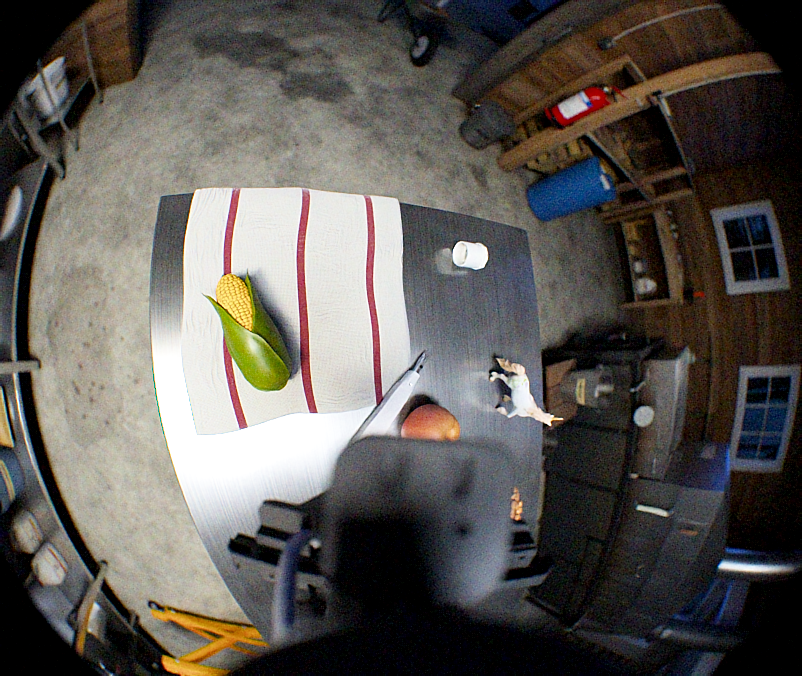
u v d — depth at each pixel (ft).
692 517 2.752
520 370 1.428
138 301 2.641
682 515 2.978
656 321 9.016
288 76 3.564
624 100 2.892
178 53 2.263
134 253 2.579
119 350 2.471
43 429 1.489
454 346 1.507
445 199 5.139
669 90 2.056
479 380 1.588
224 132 3.128
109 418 2.296
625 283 10.077
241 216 1.001
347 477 0.197
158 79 2.224
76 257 2.008
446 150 5.254
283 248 1.095
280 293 1.088
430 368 1.428
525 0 8.367
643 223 8.704
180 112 2.661
